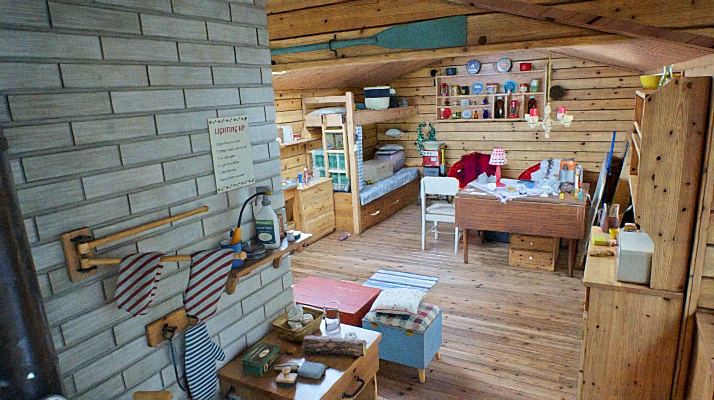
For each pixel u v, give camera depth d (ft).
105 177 4.180
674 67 9.155
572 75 19.741
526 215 13.504
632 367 6.760
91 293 4.137
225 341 5.698
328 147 20.791
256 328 6.199
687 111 5.699
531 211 13.406
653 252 6.270
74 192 3.942
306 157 19.362
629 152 15.271
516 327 10.970
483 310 11.901
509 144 21.726
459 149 22.982
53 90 3.746
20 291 2.571
